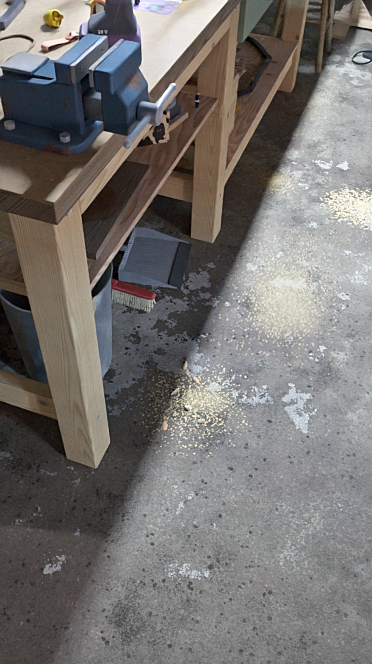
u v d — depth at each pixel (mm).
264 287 2055
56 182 898
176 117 1666
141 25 1296
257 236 2238
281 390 1763
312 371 1814
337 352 1868
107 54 889
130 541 1448
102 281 1691
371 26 3514
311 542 1458
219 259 2145
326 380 1793
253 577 1398
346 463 1607
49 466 1577
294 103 2932
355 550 1448
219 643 1302
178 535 1461
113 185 1444
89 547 1435
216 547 1444
